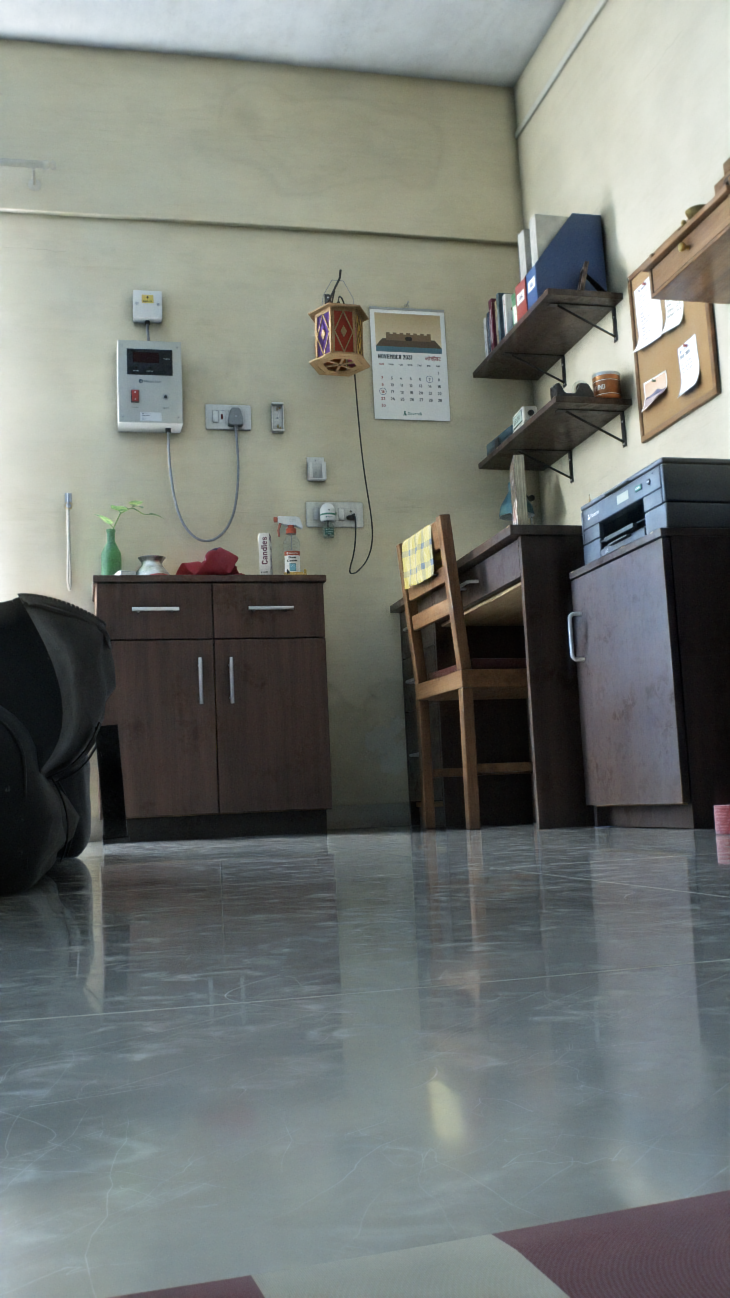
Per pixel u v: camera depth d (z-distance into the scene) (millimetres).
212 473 4034
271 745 3610
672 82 3285
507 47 4235
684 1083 350
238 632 3633
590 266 3705
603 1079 360
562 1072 372
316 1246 234
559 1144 296
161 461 3999
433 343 4283
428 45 4205
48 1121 340
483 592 3215
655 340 3403
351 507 4125
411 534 4171
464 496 4237
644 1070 369
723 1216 213
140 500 3965
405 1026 462
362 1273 196
